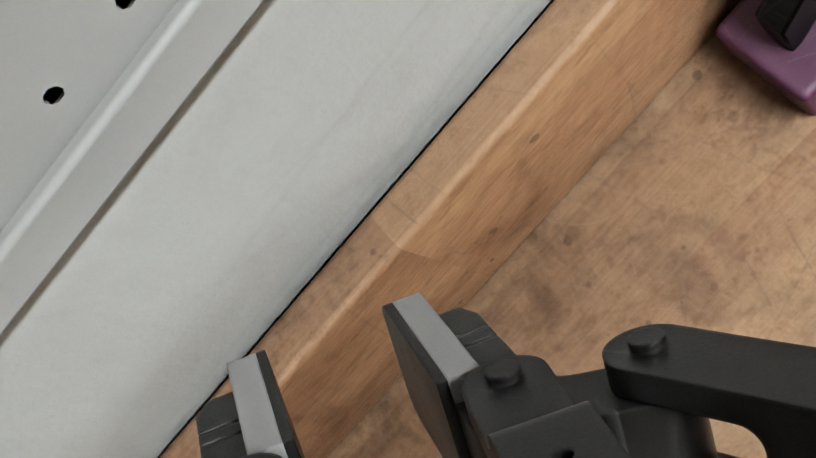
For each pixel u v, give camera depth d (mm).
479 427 133
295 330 356
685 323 364
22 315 286
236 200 309
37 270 247
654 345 138
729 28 351
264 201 318
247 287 344
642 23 338
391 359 396
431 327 167
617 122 376
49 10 205
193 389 367
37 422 324
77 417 336
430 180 340
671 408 133
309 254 354
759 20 334
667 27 350
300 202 330
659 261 372
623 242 379
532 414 133
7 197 231
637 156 382
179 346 344
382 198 358
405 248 344
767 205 357
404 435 409
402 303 179
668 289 369
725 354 133
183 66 231
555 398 135
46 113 222
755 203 359
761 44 345
